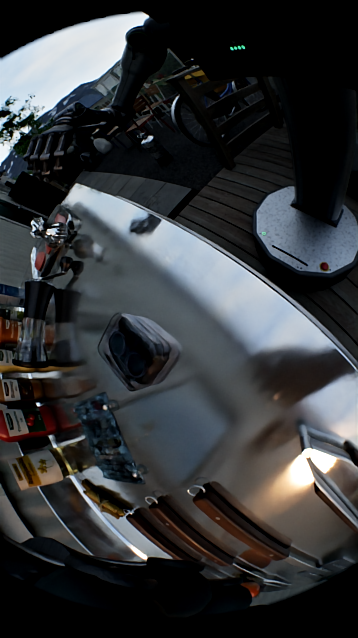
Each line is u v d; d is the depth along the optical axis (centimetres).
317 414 10.0
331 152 23.7
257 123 85.0
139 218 24.2
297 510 7.2
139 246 22.9
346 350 13.6
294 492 8.4
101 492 21.1
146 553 12.8
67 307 31.4
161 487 15.6
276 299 13.5
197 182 130.2
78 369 26.7
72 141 19.9
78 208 39.9
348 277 67.1
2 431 19.3
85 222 34.5
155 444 17.2
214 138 84.4
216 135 81.4
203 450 14.4
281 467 10.2
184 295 18.2
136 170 187.9
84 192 41.2
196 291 17.6
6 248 84.2
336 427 8.7
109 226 28.2
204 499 11.3
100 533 15.6
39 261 45.6
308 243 60.9
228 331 15.3
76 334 28.1
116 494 19.2
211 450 14.0
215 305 16.3
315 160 31.9
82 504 21.1
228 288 15.9
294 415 11.0
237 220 107.0
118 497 18.9
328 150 24.0
